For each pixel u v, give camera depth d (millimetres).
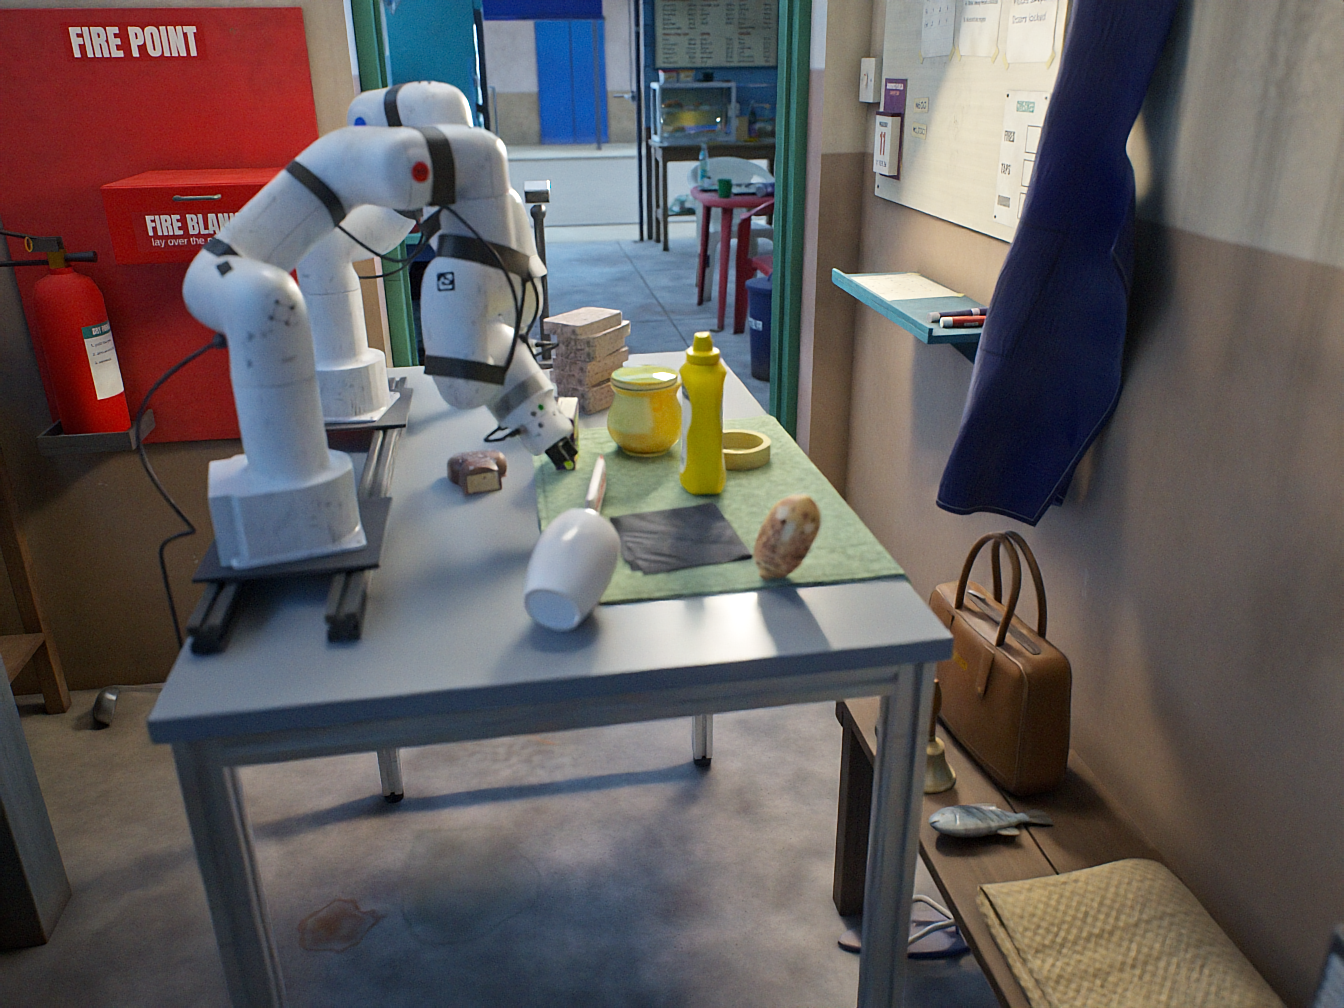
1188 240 1245
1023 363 1400
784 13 2443
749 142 8057
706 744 2214
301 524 1045
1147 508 1366
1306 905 1128
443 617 1014
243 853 941
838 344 2499
